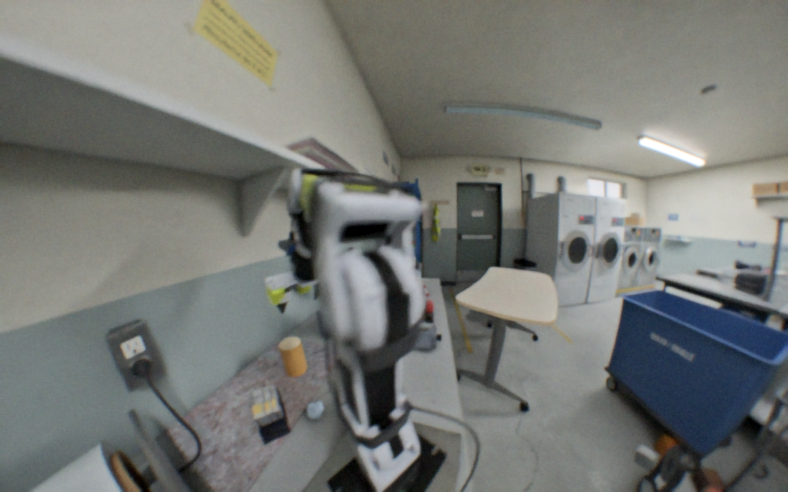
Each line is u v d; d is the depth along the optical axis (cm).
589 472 35.8
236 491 10.7
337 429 26.5
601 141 170.9
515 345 160.1
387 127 229.0
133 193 13.9
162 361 17.0
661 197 197.1
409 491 15.3
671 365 33.4
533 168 305.2
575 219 200.1
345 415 16.0
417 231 200.7
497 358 102.6
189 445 13.1
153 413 12.0
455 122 211.6
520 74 110.1
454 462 19.6
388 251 15.0
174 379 18.4
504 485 47.5
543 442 62.1
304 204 18.7
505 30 73.7
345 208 9.8
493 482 50.5
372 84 141.2
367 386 14.0
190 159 20.6
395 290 12.0
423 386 38.7
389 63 115.9
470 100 161.5
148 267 17.2
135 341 11.8
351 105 111.8
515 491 43.1
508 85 127.6
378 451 13.5
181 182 23.4
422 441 23.5
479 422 87.8
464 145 284.0
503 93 140.6
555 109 142.4
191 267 26.7
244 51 30.1
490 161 321.4
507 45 85.2
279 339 54.2
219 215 34.2
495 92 141.7
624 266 190.9
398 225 15.8
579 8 40.6
